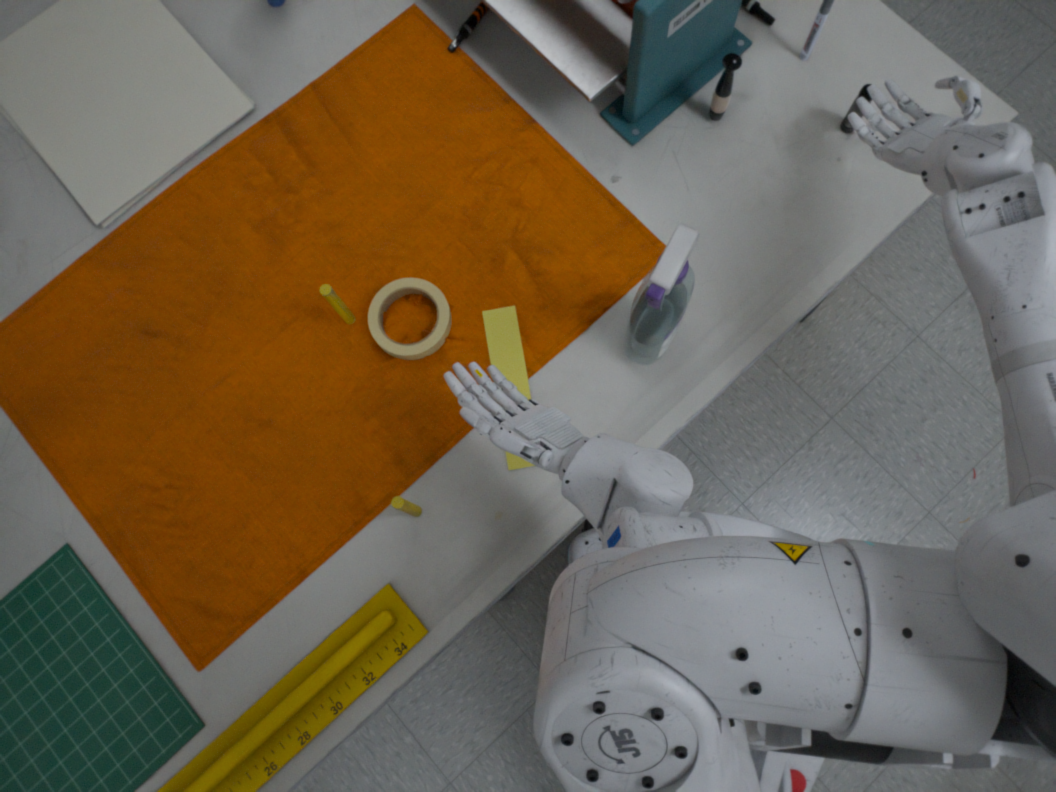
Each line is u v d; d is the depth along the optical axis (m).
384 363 1.081
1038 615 0.331
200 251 1.133
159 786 0.966
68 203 1.162
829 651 0.381
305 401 1.073
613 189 1.130
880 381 1.958
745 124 1.145
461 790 1.777
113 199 1.149
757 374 1.976
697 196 1.122
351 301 1.105
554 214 1.123
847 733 0.397
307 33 1.214
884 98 1.021
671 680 0.390
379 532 1.028
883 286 2.017
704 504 1.905
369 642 0.965
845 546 0.425
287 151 1.166
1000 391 0.750
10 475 1.067
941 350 1.971
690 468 1.927
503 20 1.089
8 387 1.096
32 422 1.082
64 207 1.160
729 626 0.388
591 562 0.469
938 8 2.202
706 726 0.396
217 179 1.159
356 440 1.057
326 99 1.182
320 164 1.158
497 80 1.180
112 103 1.187
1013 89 2.133
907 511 1.881
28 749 0.979
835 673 0.381
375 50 1.200
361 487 1.042
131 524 1.043
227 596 1.015
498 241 1.117
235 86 1.185
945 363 1.962
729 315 1.078
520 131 1.157
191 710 0.982
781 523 1.887
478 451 1.048
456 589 1.006
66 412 1.084
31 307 1.123
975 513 1.873
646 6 0.927
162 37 1.212
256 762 0.962
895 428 1.929
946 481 1.894
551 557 1.891
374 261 1.117
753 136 1.140
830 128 1.138
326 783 1.793
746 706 0.395
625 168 1.137
